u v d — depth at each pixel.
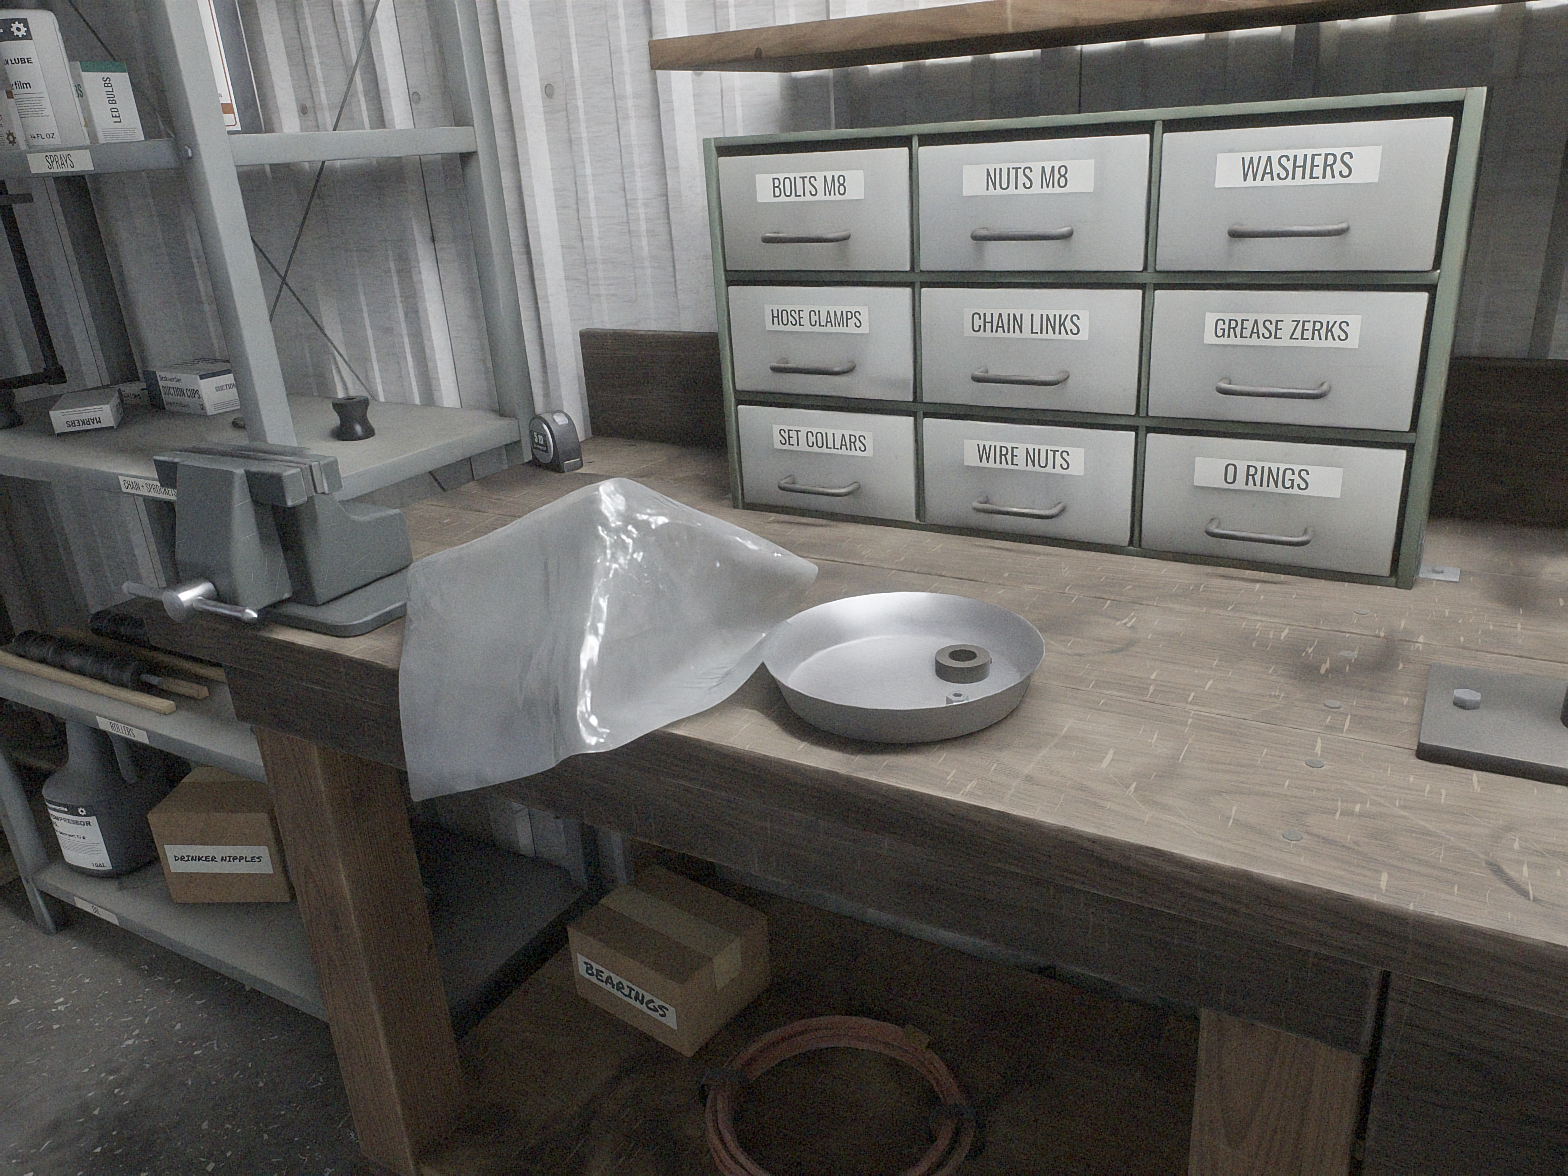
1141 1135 1.250
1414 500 0.883
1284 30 1.035
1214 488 0.952
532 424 1.393
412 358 1.731
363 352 1.774
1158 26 0.921
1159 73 1.099
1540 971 0.534
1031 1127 1.268
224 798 1.869
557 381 1.580
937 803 0.673
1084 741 0.719
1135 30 0.950
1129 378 0.956
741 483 1.197
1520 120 0.977
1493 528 1.026
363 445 1.490
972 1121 1.223
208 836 1.846
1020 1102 1.301
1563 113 0.961
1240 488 0.942
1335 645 0.826
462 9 1.409
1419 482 0.877
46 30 1.382
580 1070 1.385
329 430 1.584
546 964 1.568
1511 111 0.976
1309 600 0.901
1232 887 0.597
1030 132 1.125
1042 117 0.923
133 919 1.869
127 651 1.866
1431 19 0.983
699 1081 1.358
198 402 1.728
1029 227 0.954
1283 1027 0.656
